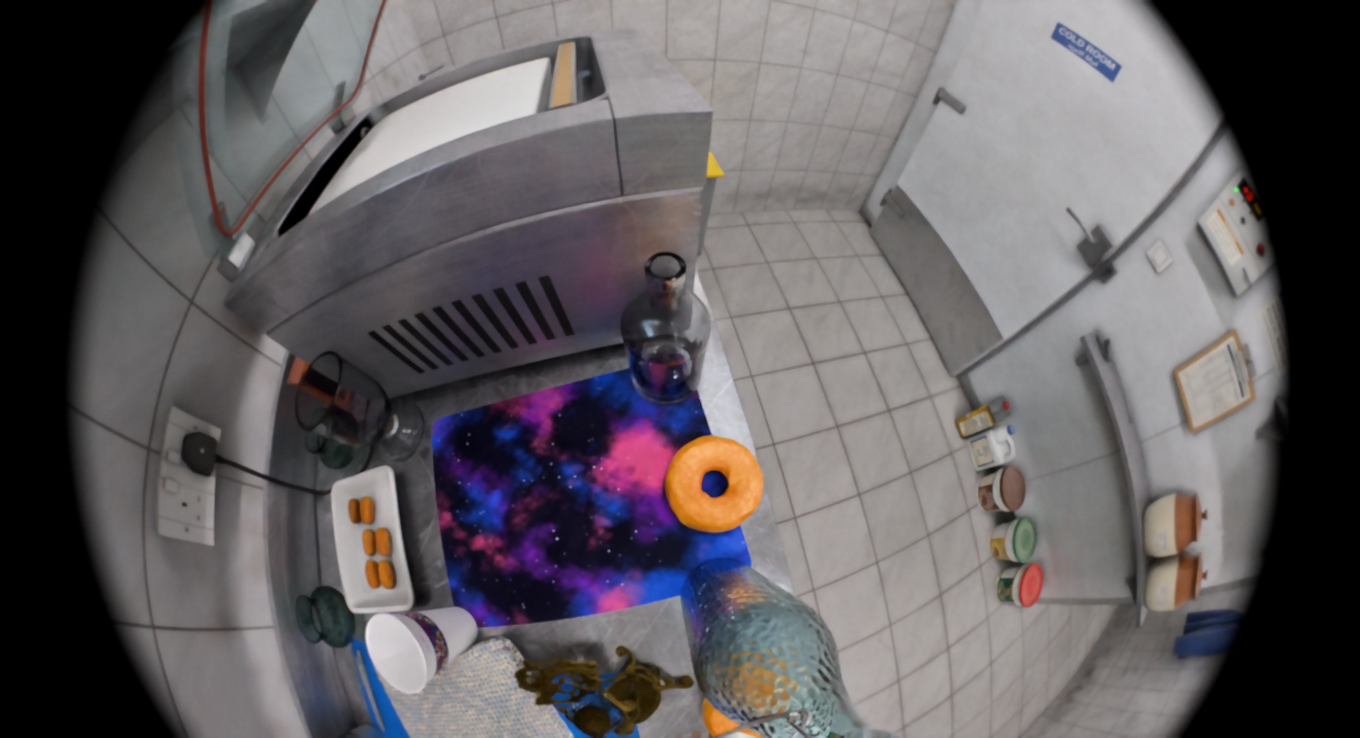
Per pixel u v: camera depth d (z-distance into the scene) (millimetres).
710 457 341
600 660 287
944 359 1453
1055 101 386
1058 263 687
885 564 1111
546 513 346
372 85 414
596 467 369
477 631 286
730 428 391
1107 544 526
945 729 740
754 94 1121
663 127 174
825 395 1385
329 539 302
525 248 238
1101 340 585
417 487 348
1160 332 318
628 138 176
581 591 316
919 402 1384
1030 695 693
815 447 1298
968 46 580
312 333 214
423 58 604
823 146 1418
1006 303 997
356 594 273
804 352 1461
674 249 283
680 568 330
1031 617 913
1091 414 675
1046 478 913
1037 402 961
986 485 1147
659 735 251
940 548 1121
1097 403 643
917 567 1097
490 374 409
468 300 268
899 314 1576
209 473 126
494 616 296
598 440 380
